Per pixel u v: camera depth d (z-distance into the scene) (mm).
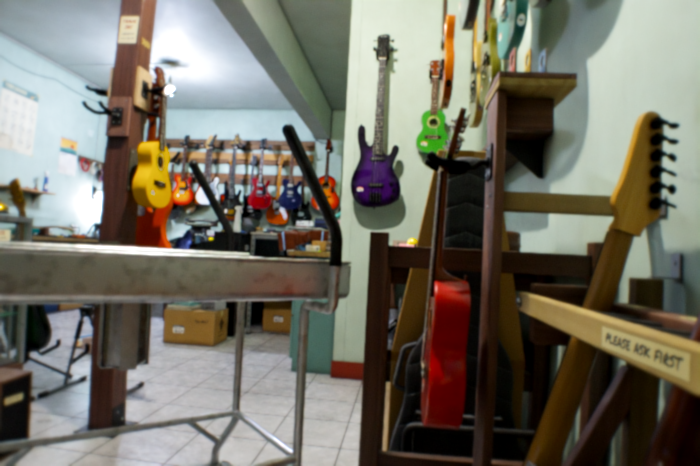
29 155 5000
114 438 1836
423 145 2881
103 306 1071
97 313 1909
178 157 6757
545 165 1577
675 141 703
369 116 3037
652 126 708
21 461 1570
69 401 2213
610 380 1004
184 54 4960
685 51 769
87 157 5977
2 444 1104
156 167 1939
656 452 428
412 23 3041
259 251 4758
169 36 4528
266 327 4498
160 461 1670
